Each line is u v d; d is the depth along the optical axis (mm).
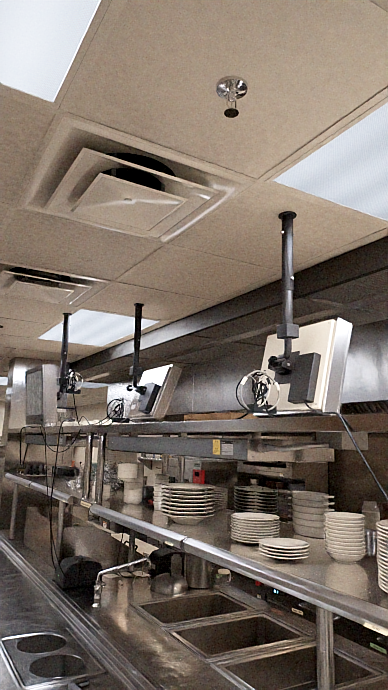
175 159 1446
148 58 1082
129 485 2662
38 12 976
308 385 1677
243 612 2646
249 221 1853
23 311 3286
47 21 995
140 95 1197
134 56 1078
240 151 1412
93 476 9779
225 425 1697
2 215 1869
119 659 2119
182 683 1880
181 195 1675
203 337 3328
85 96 1208
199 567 3090
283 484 5242
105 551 3493
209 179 1617
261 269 2360
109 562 3496
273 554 1470
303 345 1824
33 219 1892
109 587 3051
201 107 1233
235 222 1864
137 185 1533
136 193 1607
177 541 1824
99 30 1009
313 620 3897
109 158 1418
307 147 1378
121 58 1085
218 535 1860
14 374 5096
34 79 1154
